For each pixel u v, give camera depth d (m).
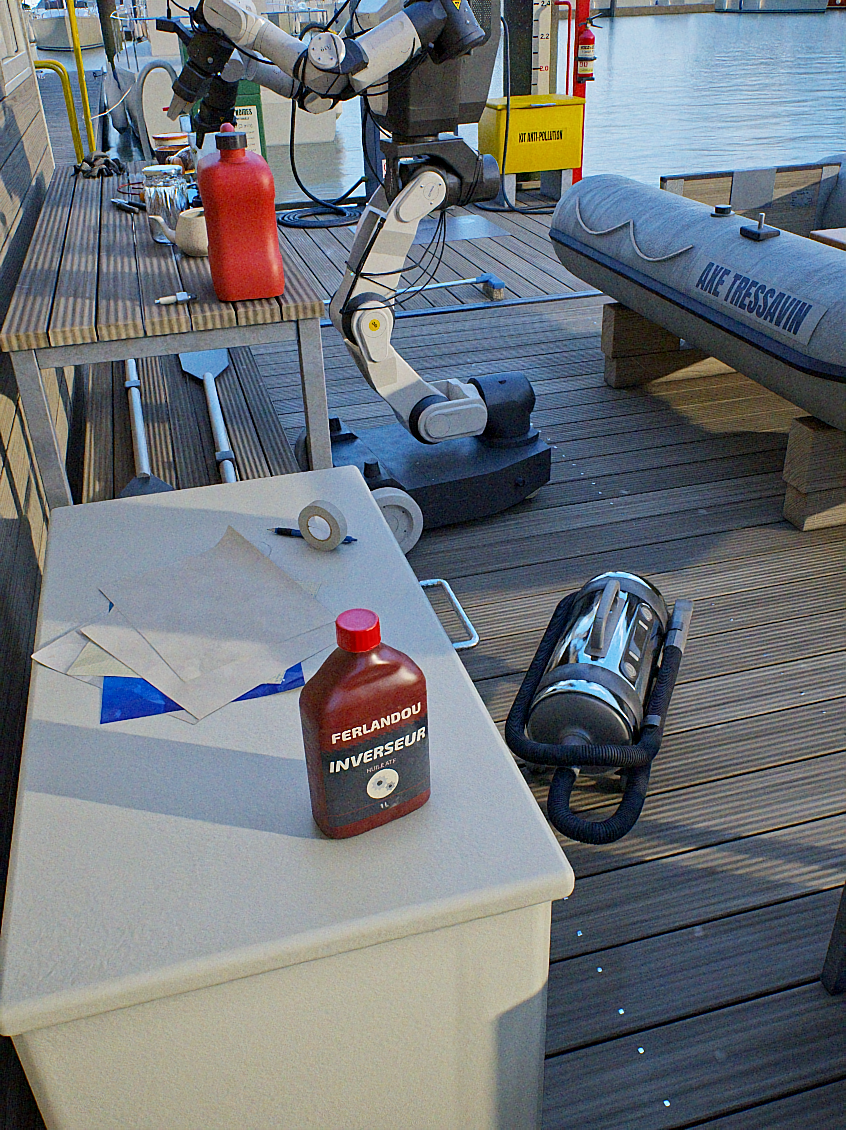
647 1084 1.367
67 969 0.831
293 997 0.890
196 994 0.855
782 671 2.169
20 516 1.862
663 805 1.830
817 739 1.971
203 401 3.010
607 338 3.648
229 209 1.669
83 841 0.957
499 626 2.360
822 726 2.005
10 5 3.477
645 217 3.214
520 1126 1.094
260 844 0.946
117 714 1.125
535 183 7.339
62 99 16.038
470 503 2.732
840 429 2.484
